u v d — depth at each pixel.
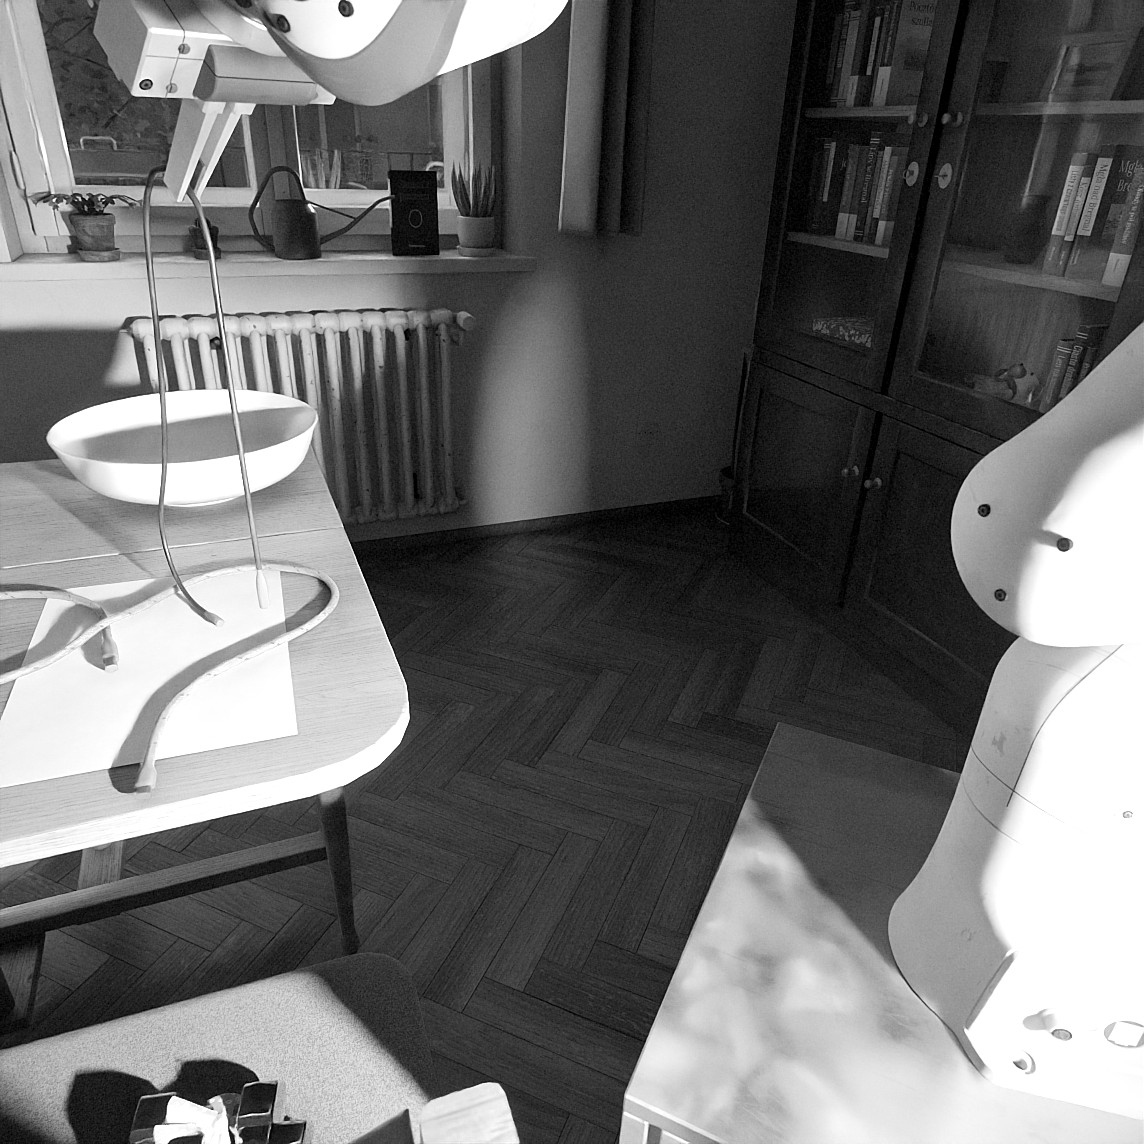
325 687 0.688
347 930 1.297
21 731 0.623
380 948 1.338
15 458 2.126
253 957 1.315
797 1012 0.527
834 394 2.093
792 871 0.630
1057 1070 0.490
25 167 1.974
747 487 2.517
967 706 1.852
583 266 2.475
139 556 0.882
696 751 1.803
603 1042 1.212
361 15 0.320
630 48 2.132
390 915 1.396
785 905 0.602
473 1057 1.185
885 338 1.903
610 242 2.474
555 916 1.406
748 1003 0.532
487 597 2.374
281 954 1.322
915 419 1.855
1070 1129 0.469
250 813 1.592
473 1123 0.266
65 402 2.114
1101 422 0.345
